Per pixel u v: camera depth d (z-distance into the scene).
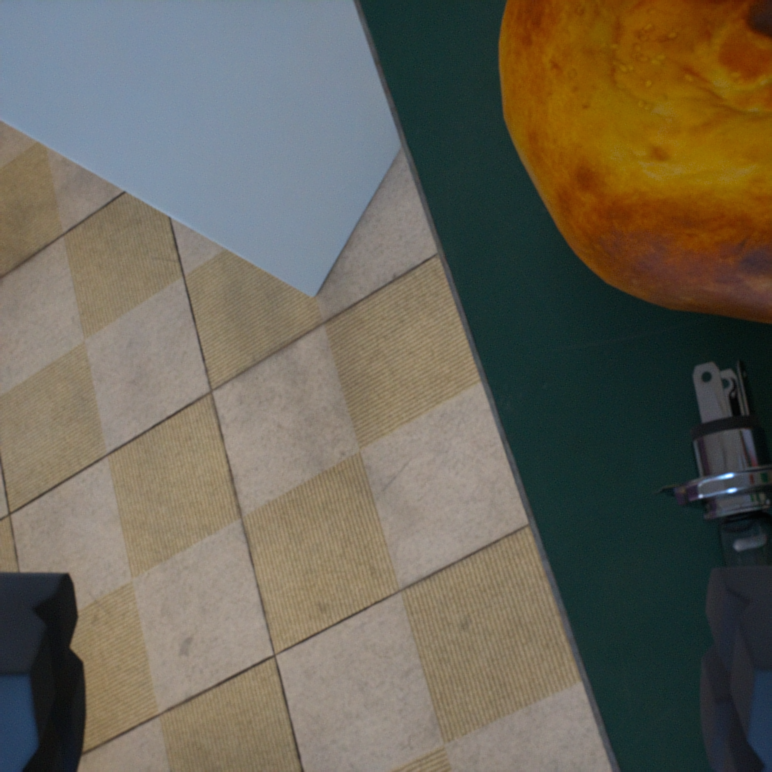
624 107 0.536
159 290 1.827
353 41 1.574
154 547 1.720
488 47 0.620
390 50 0.648
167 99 1.449
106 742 1.679
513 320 0.577
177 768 1.618
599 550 0.532
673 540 0.519
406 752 1.477
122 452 1.786
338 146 1.622
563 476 0.548
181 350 1.781
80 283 1.904
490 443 1.522
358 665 1.533
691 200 0.498
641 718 0.507
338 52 1.567
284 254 1.635
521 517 1.481
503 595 1.468
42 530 1.821
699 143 0.513
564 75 0.547
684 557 0.515
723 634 0.130
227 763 1.585
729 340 0.528
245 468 1.681
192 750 1.614
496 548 1.486
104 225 1.910
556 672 1.416
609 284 0.560
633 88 0.541
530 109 0.551
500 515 1.494
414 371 1.596
